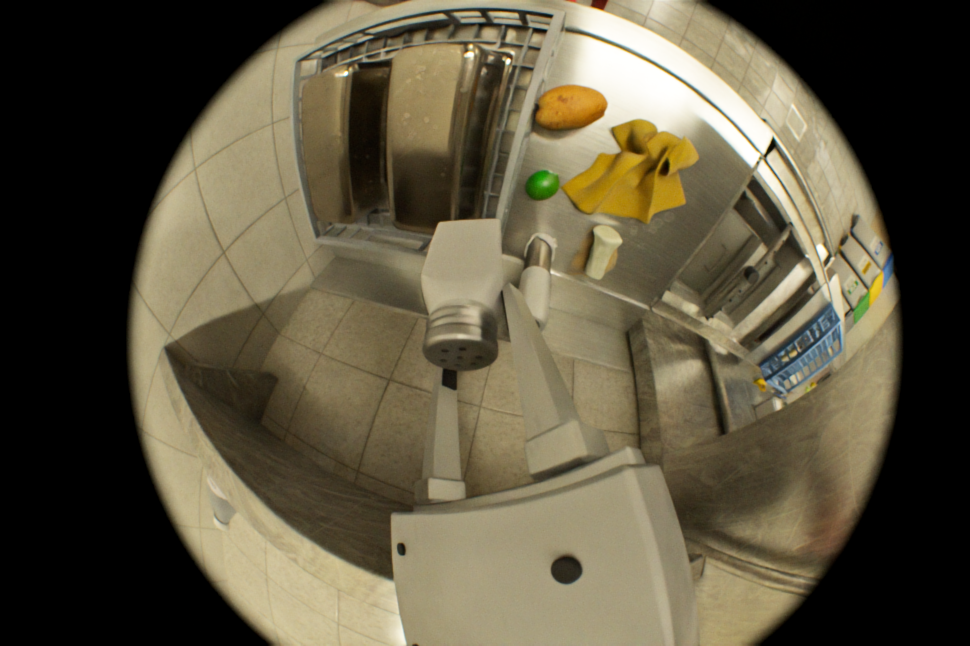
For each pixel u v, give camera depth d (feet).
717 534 0.513
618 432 1.551
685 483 0.903
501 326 1.779
